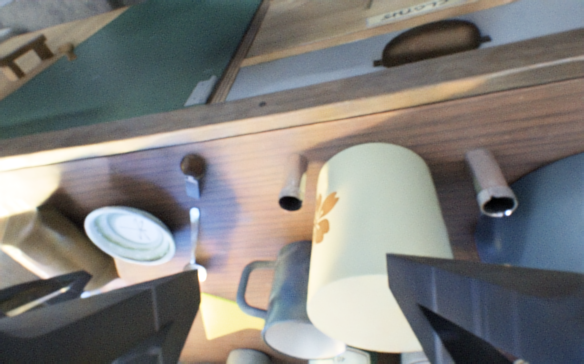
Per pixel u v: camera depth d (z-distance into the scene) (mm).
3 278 780
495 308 54
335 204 250
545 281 54
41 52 806
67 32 1003
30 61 847
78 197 384
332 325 242
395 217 222
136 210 360
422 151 280
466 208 314
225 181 335
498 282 55
